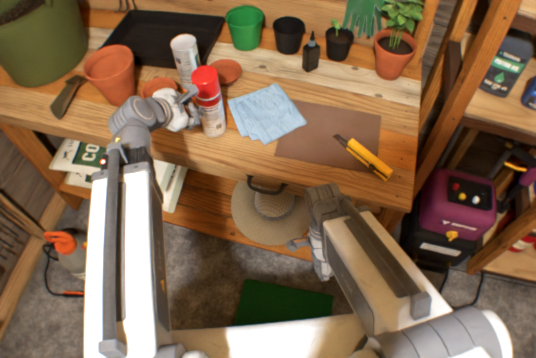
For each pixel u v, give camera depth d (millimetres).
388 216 1045
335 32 1150
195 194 1665
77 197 1857
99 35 1284
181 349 404
